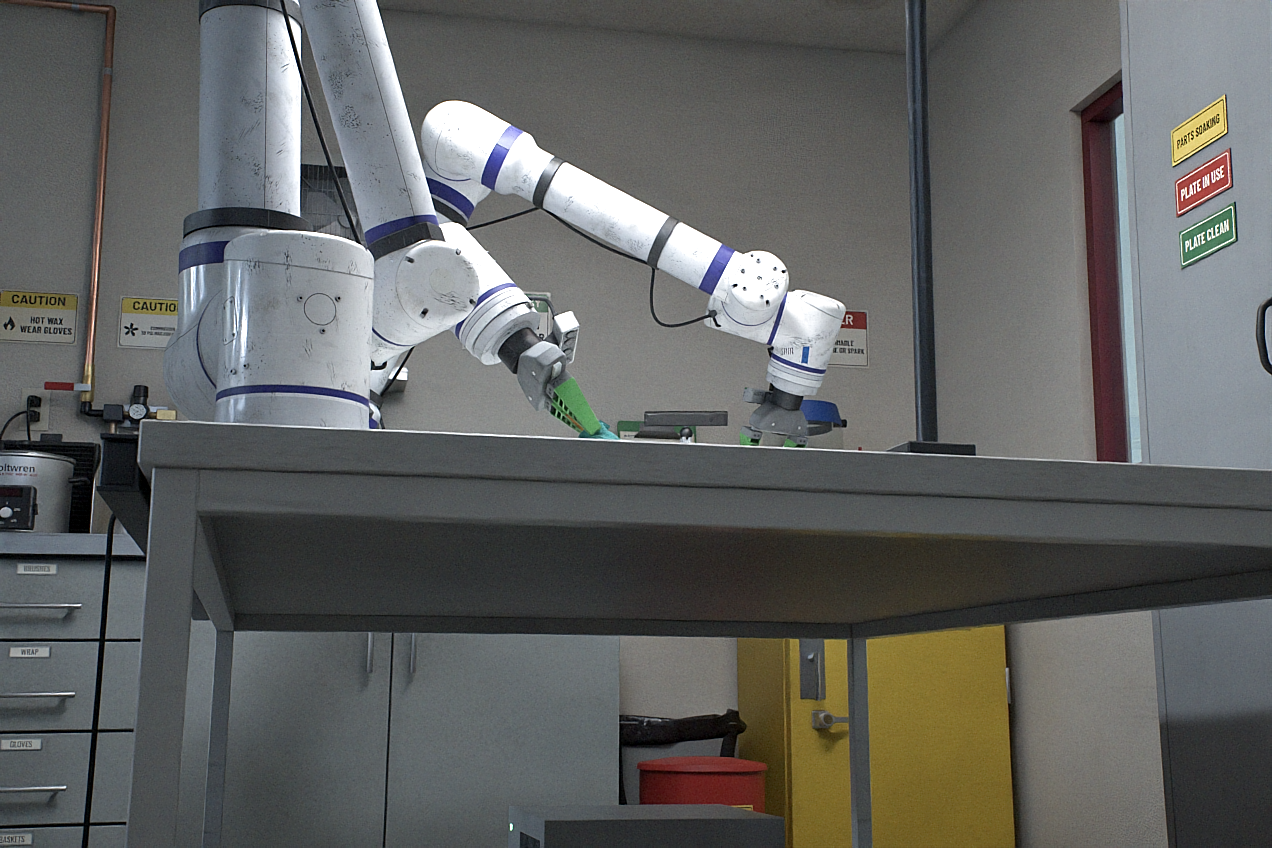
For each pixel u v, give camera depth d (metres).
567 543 1.664
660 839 2.248
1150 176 2.566
